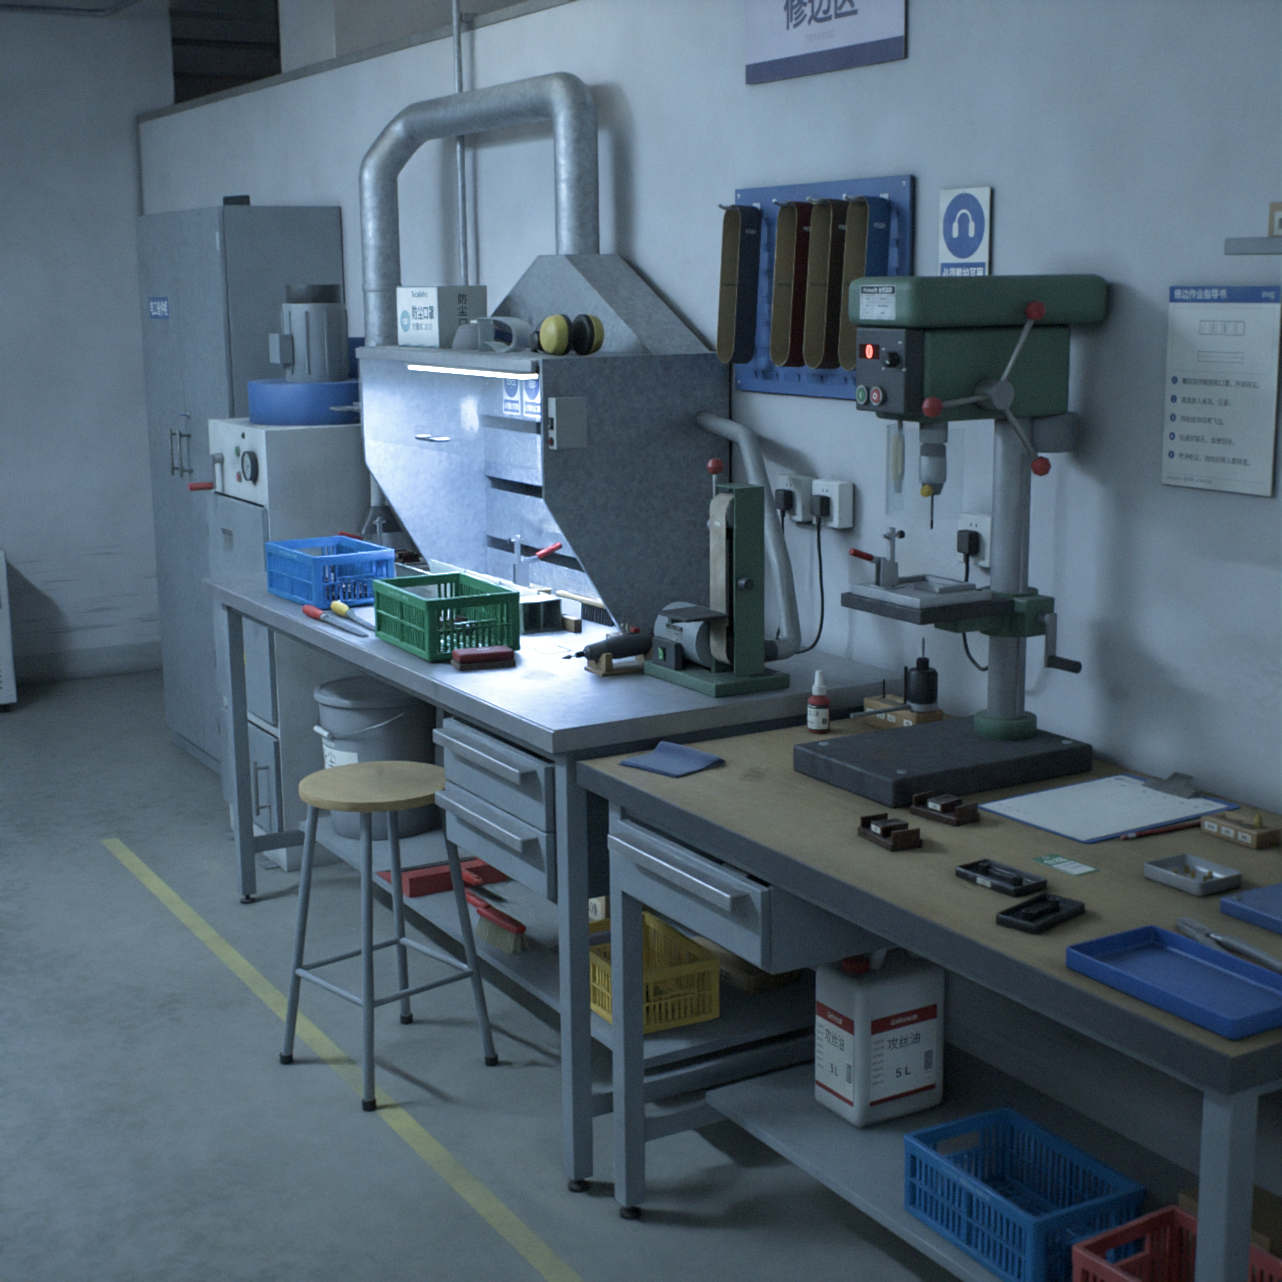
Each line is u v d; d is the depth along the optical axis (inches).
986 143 121.46
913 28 126.55
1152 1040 76.73
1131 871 96.02
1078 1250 94.88
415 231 201.54
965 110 122.88
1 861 202.84
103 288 288.94
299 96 227.15
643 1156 123.52
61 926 182.06
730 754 120.52
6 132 278.12
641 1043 121.97
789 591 133.63
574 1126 126.52
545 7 170.71
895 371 107.16
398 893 153.01
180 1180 130.21
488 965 170.34
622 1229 122.78
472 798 133.86
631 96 159.51
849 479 138.29
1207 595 109.12
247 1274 117.77
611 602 147.90
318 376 197.53
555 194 160.63
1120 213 111.88
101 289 288.81
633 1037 121.57
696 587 151.78
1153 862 95.23
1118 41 110.55
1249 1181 76.78
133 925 182.10
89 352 289.40
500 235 183.93
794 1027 137.07
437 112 179.44
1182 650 111.28
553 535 169.75
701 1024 136.49
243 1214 125.36
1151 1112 117.73
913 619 108.47
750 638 129.09
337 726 180.38
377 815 181.52
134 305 291.76
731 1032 134.98
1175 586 111.22
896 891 93.35
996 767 111.18
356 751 180.06
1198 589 109.67
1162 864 95.59
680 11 151.44
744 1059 133.60
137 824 216.11
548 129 173.02
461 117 175.28
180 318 228.38
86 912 186.03
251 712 202.63
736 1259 118.86
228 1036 155.00
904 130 128.52
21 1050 152.67
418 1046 152.51
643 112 158.08
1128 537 114.15
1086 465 116.64
